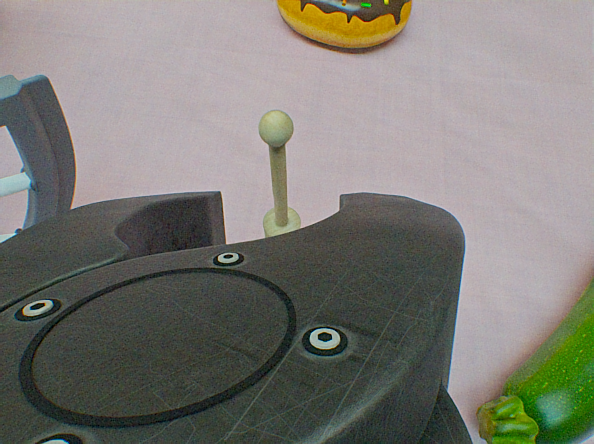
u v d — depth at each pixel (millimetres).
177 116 270
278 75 287
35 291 52
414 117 273
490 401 187
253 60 293
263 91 281
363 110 275
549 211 244
